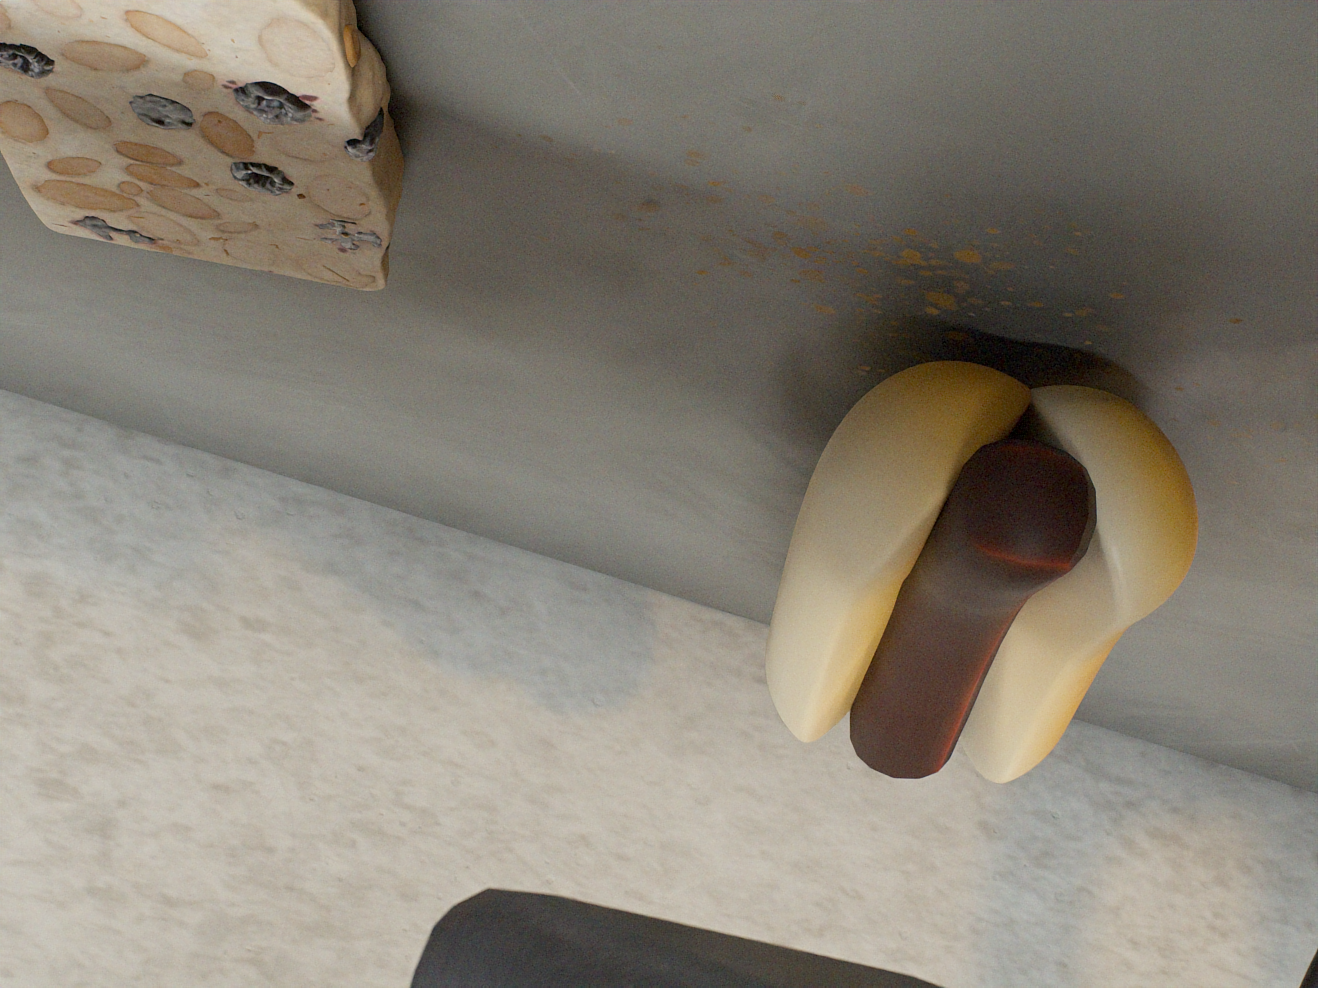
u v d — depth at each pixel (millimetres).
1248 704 605
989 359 456
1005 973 626
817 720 516
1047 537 400
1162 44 351
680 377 492
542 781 600
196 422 572
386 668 595
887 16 358
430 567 604
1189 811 653
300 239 431
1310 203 382
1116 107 368
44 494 579
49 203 438
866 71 373
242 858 573
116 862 564
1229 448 471
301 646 590
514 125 411
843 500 421
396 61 399
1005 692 499
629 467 543
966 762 636
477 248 457
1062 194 395
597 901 597
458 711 598
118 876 563
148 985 560
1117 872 642
